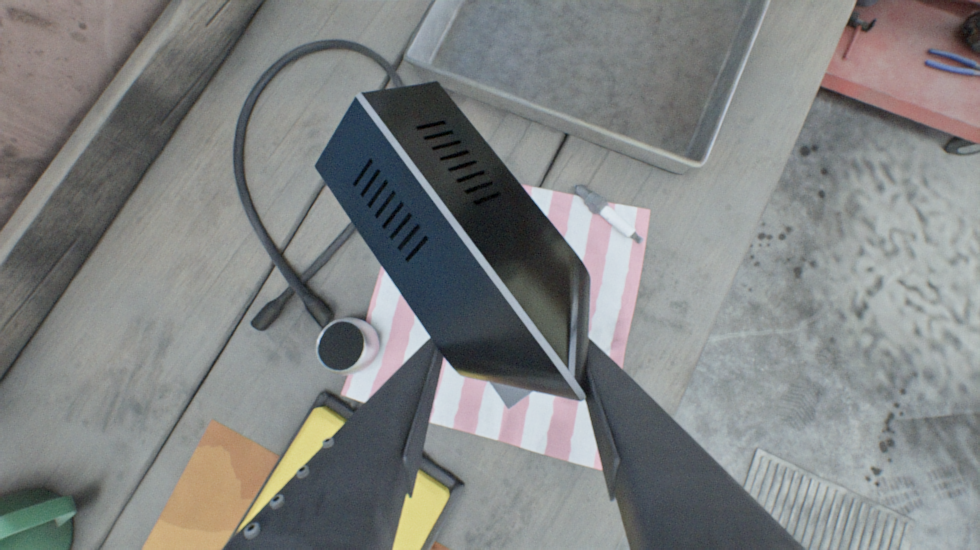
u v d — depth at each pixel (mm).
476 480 320
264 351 354
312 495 84
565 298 127
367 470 90
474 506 317
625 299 338
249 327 359
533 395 329
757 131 359
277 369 350
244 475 334
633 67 378
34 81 316
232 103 406
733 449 1069
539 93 380
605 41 386
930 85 1112
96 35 337
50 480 346
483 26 399
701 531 75
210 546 325
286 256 369
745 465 1059
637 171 360
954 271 1114
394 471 92
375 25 411
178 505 333
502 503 316
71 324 372
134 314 370
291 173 386
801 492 1033
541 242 135
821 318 1116
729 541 73
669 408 320
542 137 373
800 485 1034
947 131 1083
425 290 135
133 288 375
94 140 345
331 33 413
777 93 364
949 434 1038
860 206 1167
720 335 1127
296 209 378
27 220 330
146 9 359
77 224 362
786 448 1060
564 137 376
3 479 349
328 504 82
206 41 390
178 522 331
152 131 383
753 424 1077
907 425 1049
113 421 352
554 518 311
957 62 1119
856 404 1068
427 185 129
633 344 331
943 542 994
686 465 90
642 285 340
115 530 334
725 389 1099
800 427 1067
